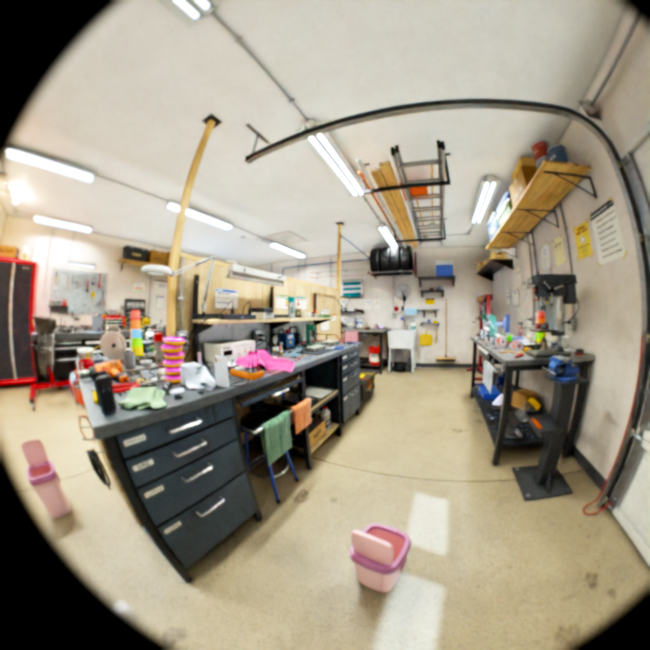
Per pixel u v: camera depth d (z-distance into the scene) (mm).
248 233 3681
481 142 1498
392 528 648
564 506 692
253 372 985
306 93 1059
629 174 563
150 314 3395
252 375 968
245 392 976
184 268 1039
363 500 1104
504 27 448
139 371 783
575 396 1296
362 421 2305
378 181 1800
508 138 1368
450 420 2221
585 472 882
